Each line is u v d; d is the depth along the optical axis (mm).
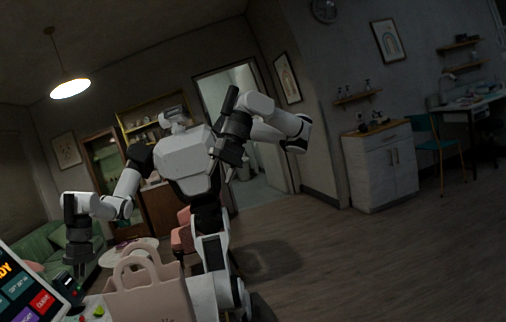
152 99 3293
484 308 465
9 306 378
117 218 1000
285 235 2284
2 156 3295
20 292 413
